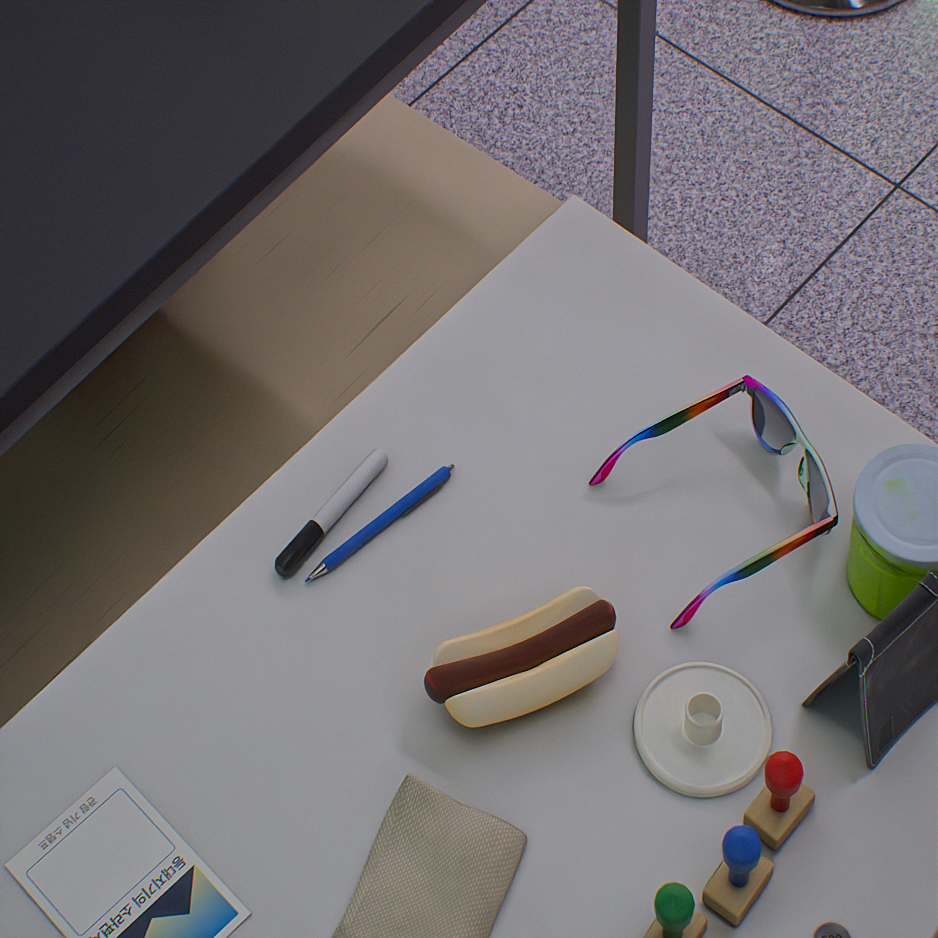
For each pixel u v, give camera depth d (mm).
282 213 2619
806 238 2894
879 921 1468
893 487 1580
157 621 1627
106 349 1823
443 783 1540
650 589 1631
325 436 1725
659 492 1684
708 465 1698
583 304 1799
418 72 3102
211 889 1495
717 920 1472
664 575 1638
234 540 1668
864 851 1499
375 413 1738
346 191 2638
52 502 2375
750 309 2823
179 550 2332
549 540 1660
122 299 1794
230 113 1900
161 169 1862
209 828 1524
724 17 3151
